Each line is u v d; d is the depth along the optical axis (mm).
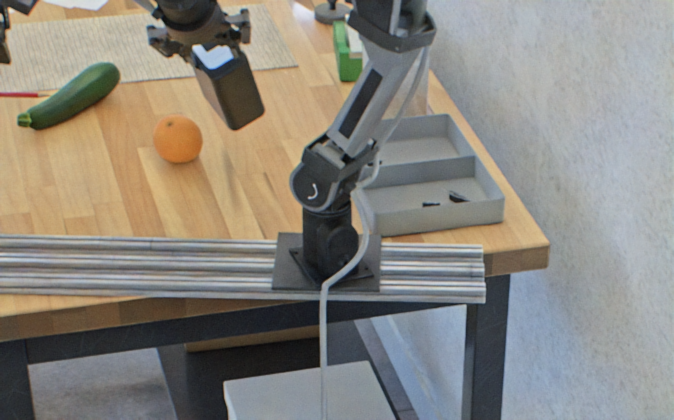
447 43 2848
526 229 2270
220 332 2218
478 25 2667
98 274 2126
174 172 2359
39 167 2354
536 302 2598
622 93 2134
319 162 1997
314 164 2002
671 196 2033
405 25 1908
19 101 2517
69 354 2165
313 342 3243
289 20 2807
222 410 3050
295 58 2686
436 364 3253
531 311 2629
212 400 3074
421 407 3375
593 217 2301
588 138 2274
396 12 1840
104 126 2464
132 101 2535
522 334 2692
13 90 2539
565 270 2445
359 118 1959
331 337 3259
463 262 2186
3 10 2361
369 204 2228
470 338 2375
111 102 2529
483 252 2221
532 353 2657
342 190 2049
